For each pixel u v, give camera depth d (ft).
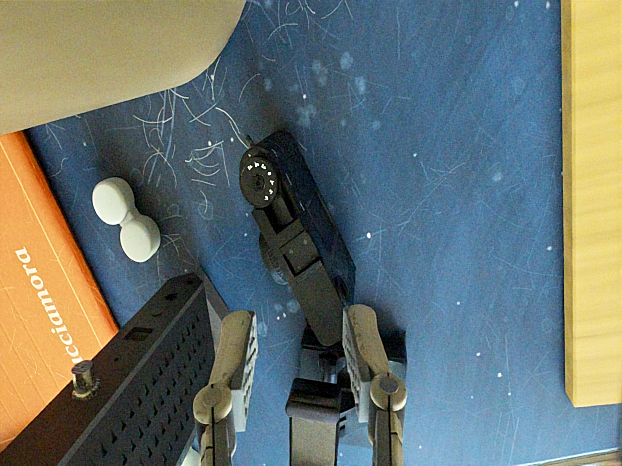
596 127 0.711
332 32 0.783
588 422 0.939
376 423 0.354
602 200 0.744
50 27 0.327
